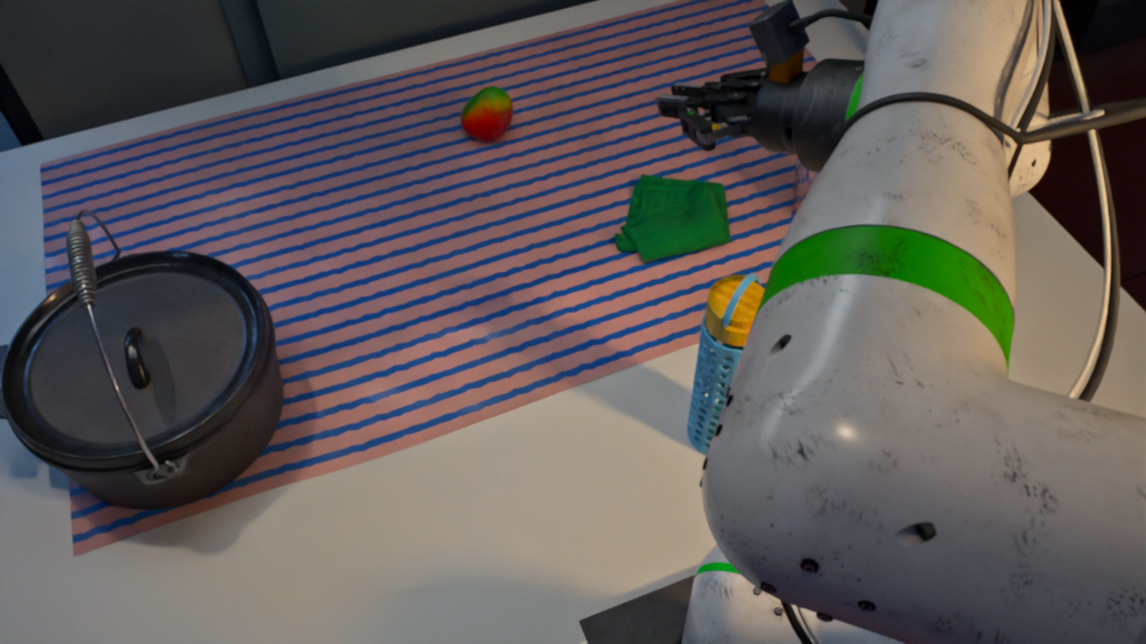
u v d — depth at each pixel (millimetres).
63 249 1390
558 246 1372
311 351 1267
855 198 479
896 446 382
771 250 1359
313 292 1330
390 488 1142
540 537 1100
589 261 1353
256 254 1375
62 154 1517
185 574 1081
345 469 1159
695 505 1120
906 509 376
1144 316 1275
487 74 1615
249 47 1784
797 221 507
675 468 1150
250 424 1110
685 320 1286
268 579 1075
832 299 436
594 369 1239
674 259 1353
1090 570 360
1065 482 370
